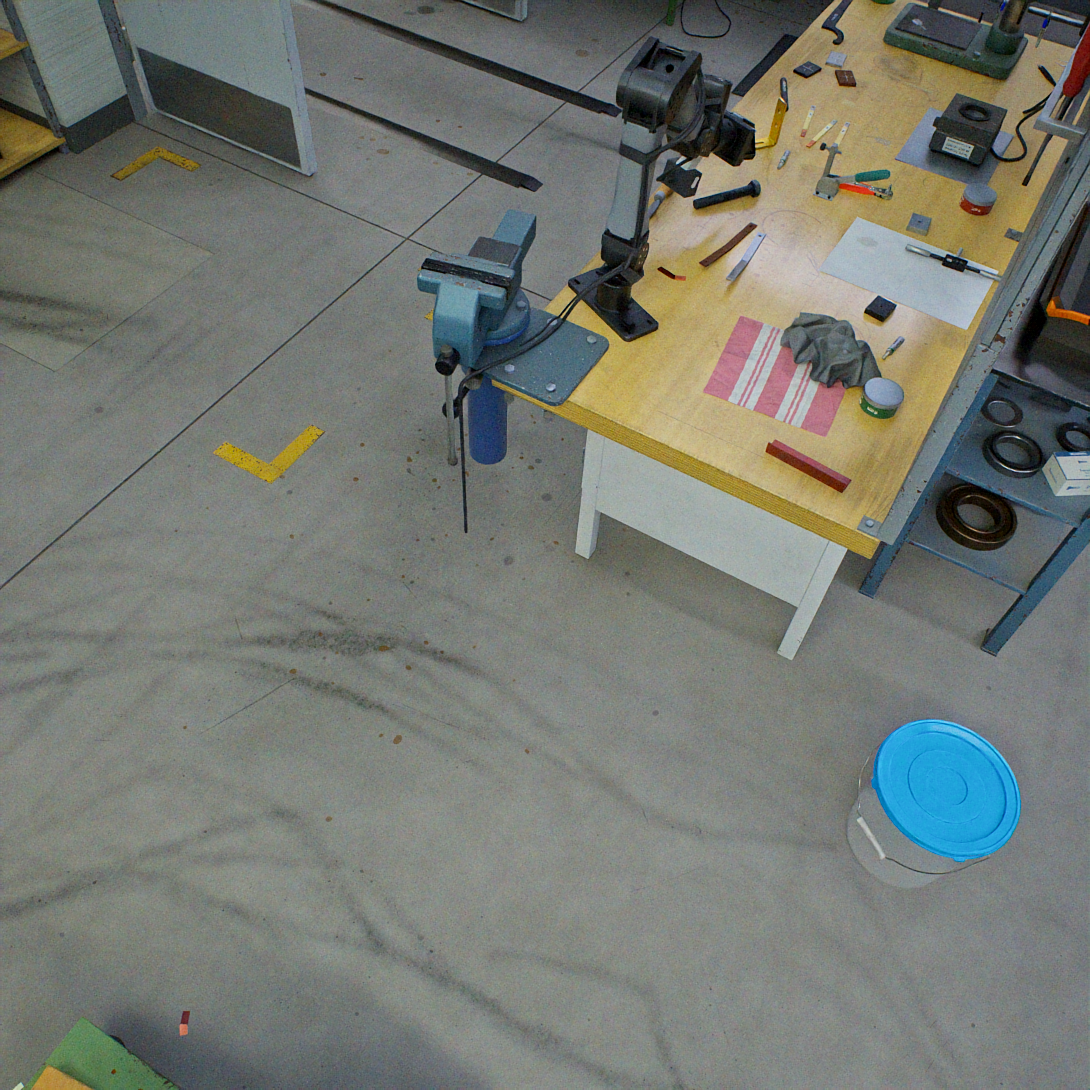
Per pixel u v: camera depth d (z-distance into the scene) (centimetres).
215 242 310.6
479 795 206.9
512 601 236.8
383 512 250.4
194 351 280.7
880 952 193.1
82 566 234.5
